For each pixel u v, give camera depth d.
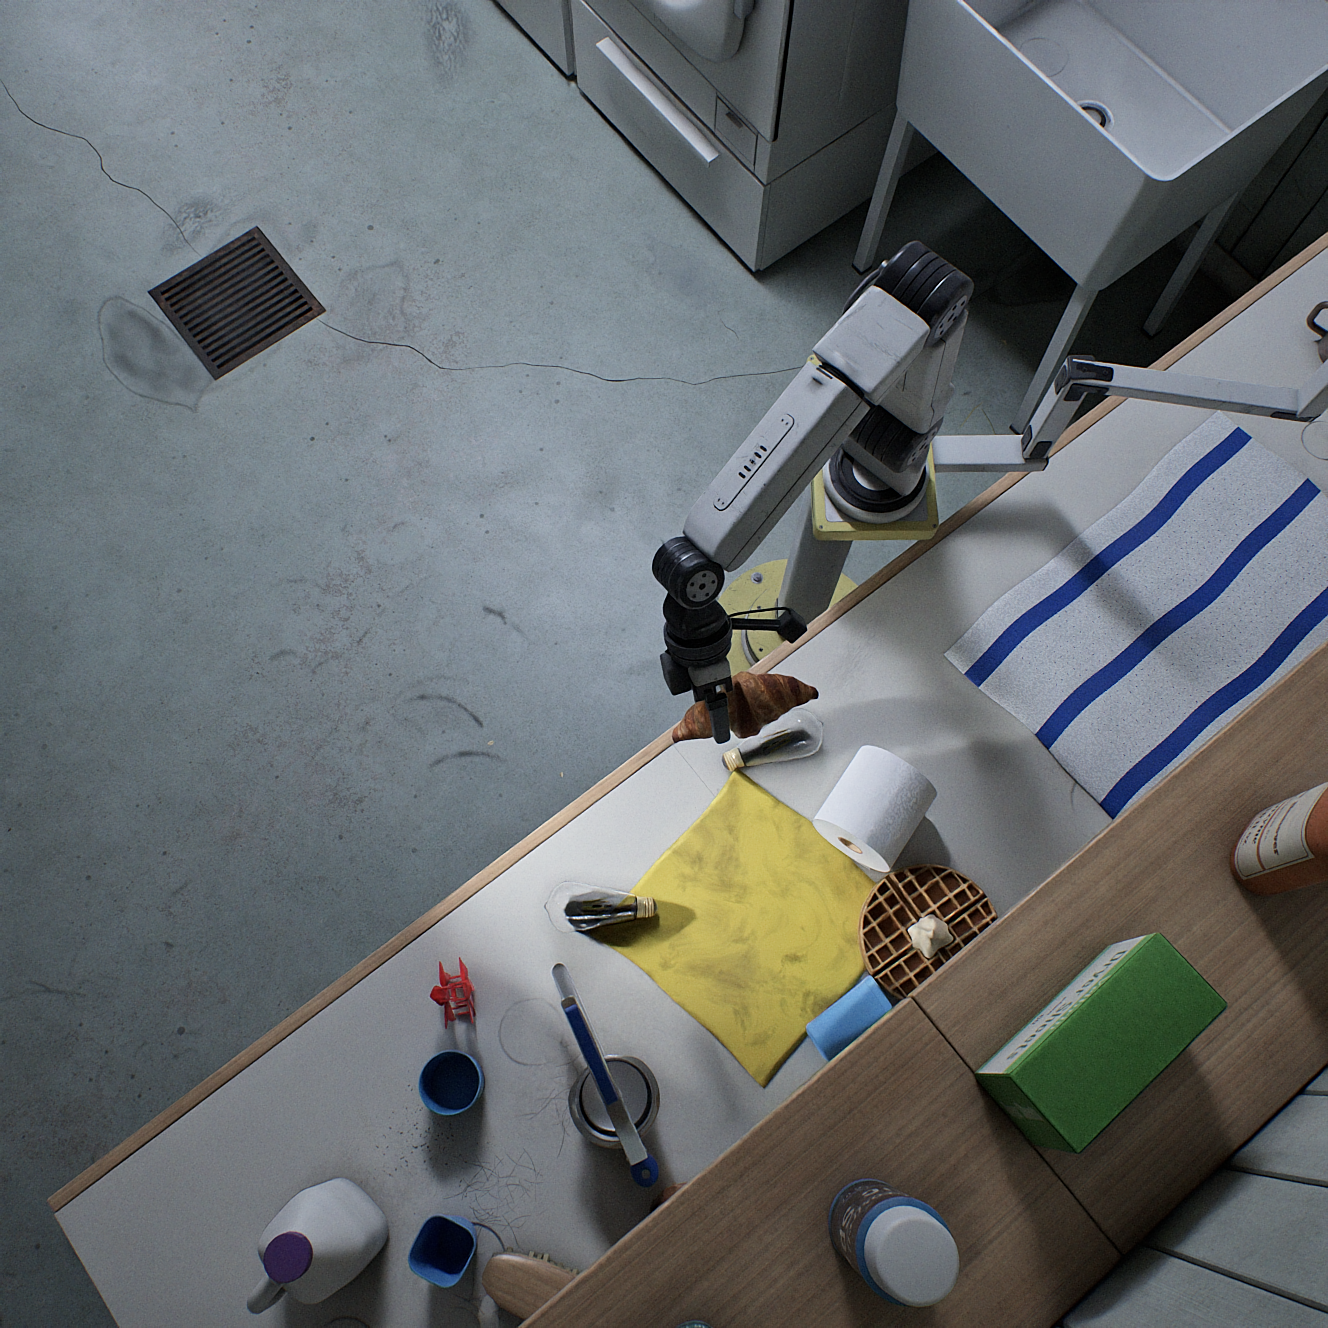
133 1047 2.373
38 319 2.886
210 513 2.730
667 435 2.795
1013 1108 0.971
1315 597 1.707
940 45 2.180
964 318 1.217
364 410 2.812
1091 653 1.680
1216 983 1.039
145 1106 2.339
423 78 3.112
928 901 1.560
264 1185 1.469
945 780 1.627
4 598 2.664
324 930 2.444
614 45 2.773
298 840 2.501
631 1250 0.973
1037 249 2.956
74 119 3.068
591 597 2.670
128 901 2.461
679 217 2.982
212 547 2.704
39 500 2.738
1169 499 1.752
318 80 3.109
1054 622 1.693
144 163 3.027
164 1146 1.482
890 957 1.540
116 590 2.671
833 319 2.893
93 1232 1.452
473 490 2.750
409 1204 1.463
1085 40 2.437
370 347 2.865
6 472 2.760
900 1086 1.012
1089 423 1.795
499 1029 1.526
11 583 2.675
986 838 1.603
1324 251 1.891
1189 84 2.379
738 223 2.812
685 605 1.201
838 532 1.613
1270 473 1.766
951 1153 0.996
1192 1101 1.009
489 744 2.564
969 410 2.818
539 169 3.025
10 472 2.760
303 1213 1.304
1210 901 1.061
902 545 2.711
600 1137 1.414
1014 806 1.617
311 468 2.765
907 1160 0.994
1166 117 2.378
